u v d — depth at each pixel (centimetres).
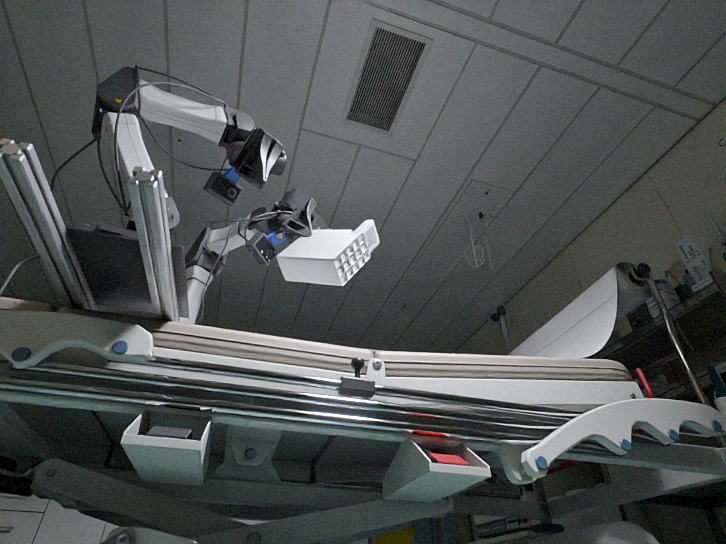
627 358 188.6
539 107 196.2
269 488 78.9
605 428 74.4
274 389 65.5
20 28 172.5
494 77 185.4
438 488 68.5
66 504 83.1
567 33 170.7
